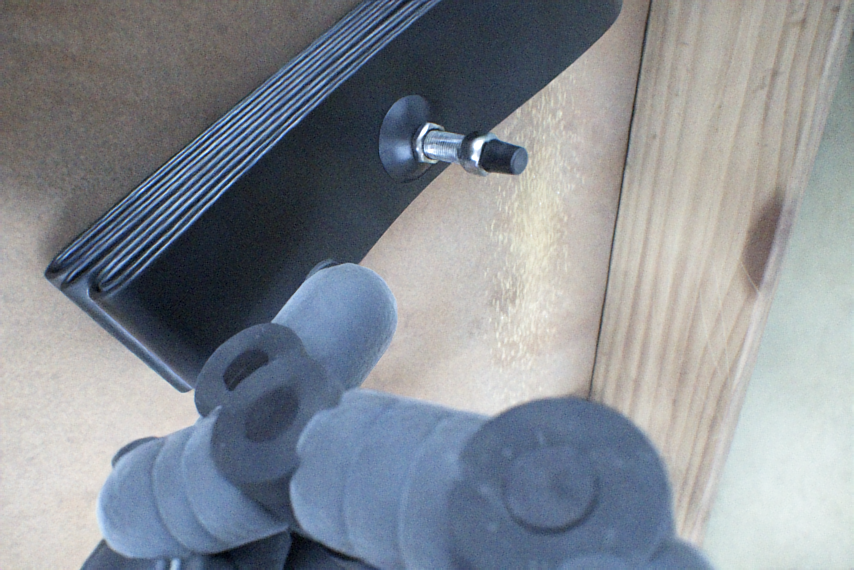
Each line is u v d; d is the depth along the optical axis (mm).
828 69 237
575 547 55
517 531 59
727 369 299
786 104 249
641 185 310
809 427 320
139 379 184
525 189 271
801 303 308
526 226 279
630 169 312
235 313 146
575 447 62
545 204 284
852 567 322
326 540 77
